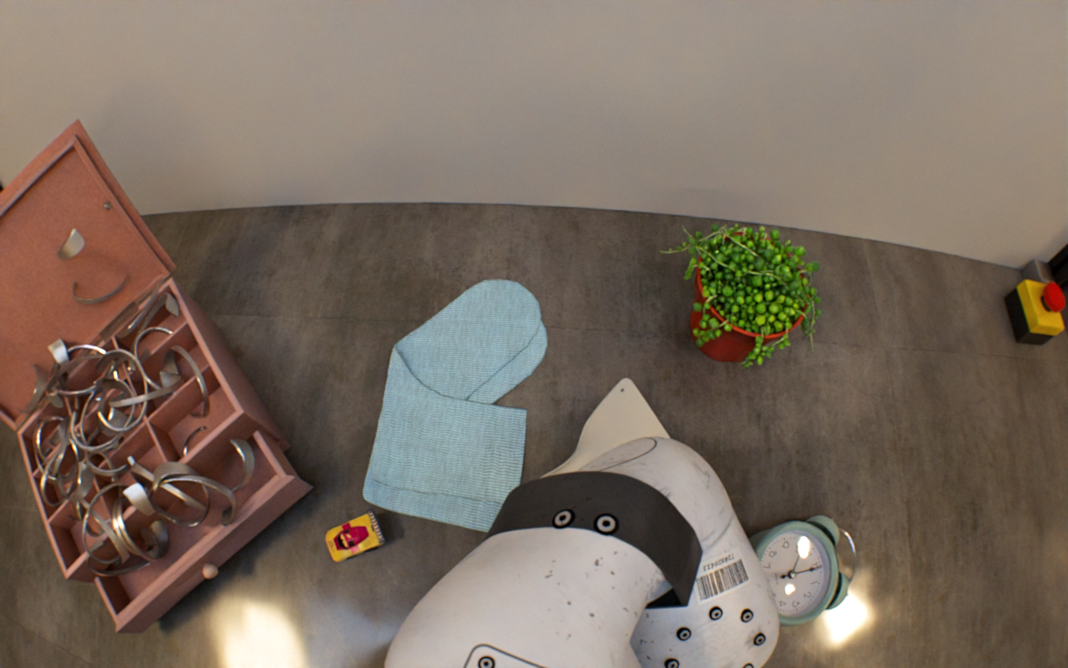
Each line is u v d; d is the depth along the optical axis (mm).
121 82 403
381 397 518
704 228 601
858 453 498
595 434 486
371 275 571
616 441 493
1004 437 501
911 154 464
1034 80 326
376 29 394
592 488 189
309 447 496
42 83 371
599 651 145
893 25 334
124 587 403
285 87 445
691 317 538
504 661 136
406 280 568
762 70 411
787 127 466
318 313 552
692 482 209
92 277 402
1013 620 411
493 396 516
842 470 492
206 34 374
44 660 373
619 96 458
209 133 490
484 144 523
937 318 563
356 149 529
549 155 534
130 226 402
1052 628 398
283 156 533
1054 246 537
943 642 412
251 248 586
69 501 364
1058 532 448
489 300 553
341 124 495
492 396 516
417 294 562
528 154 534
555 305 559
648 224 601
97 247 393
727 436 507
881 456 497
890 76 384
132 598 400
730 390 525
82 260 387
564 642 142
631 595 162
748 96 440
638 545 173
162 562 418
